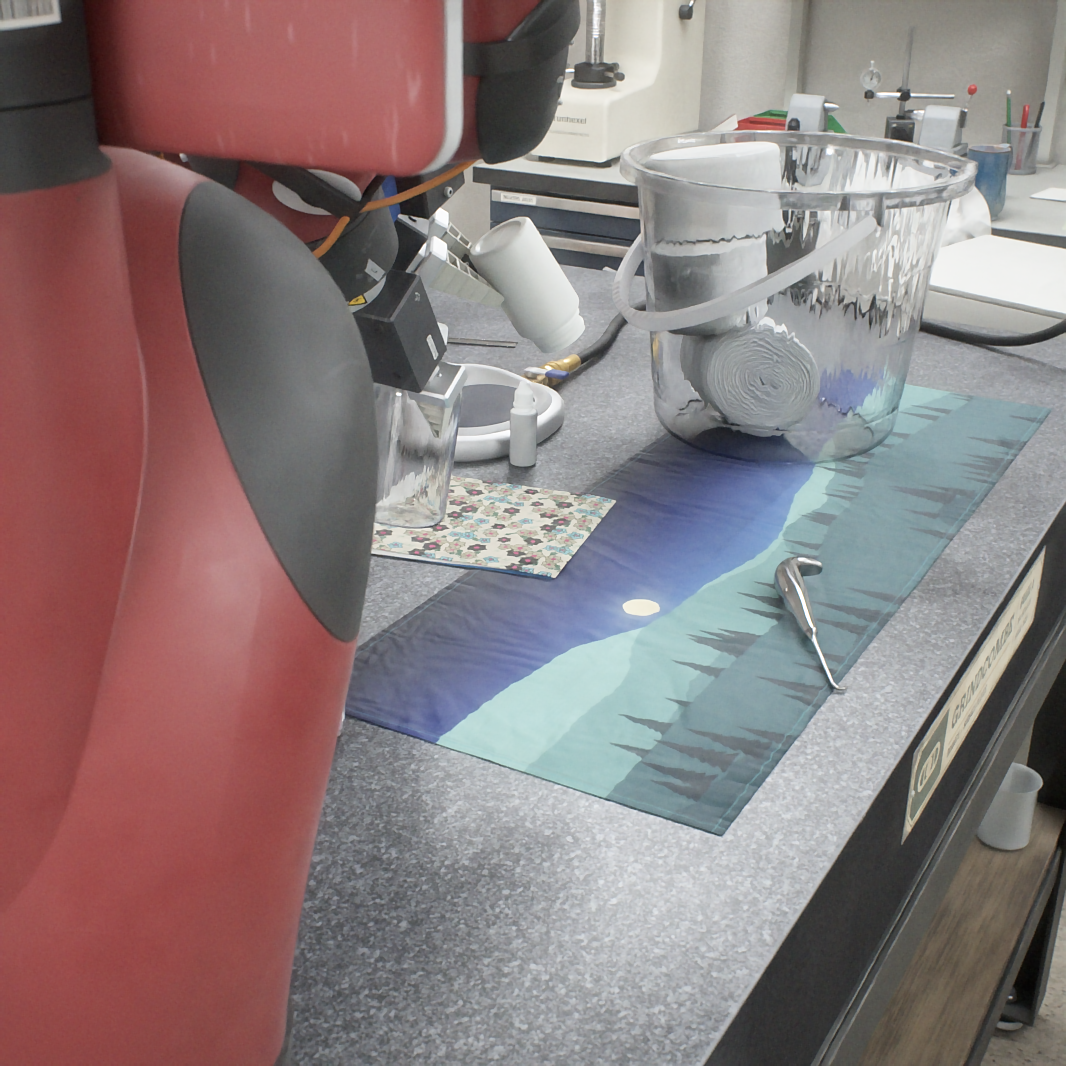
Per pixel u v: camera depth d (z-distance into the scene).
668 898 0.813
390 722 0.974
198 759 0.410
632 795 0.901
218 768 0.413
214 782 0.413
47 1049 0.414
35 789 0.394
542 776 0.919
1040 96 3.393
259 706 0.417
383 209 0.839
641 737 0.961
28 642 0.382
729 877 0.831
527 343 1.740
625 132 3.313
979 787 1.229
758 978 0.758
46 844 0.400
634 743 0.954
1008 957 1.737
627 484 1.349
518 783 0.913
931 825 1.091
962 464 1.402
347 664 0.447
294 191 0.759
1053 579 1.366
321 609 0.428
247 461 0.415
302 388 0.430
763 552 1.219
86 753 0.400
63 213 0.360
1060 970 2.207
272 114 0.351
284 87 0.346
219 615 0.409
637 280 2.005
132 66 0.361
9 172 0.347
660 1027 0.723
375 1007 0.734
